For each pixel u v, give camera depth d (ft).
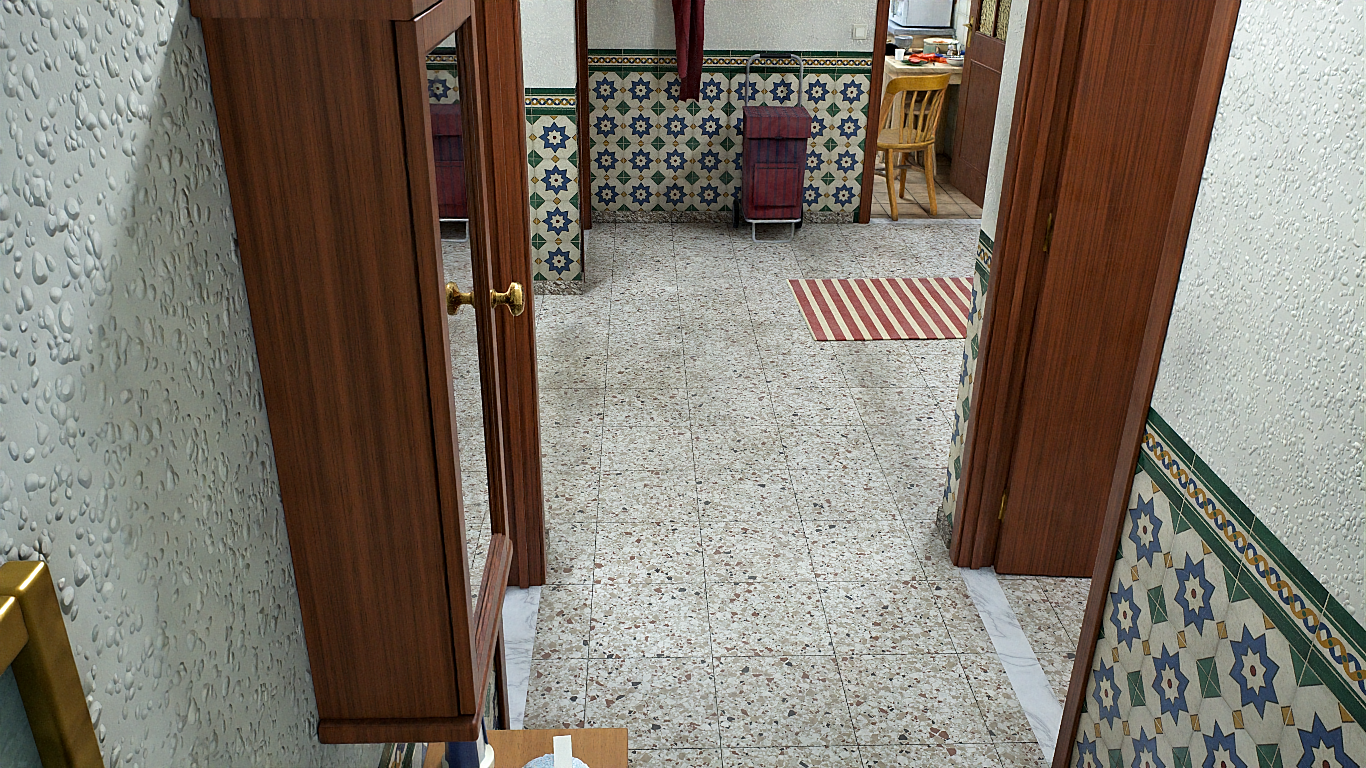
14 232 1.632
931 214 21.748
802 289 17.663
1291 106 5.204
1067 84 8.680
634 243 19.795
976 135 22.299
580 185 17.161
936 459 12.655
